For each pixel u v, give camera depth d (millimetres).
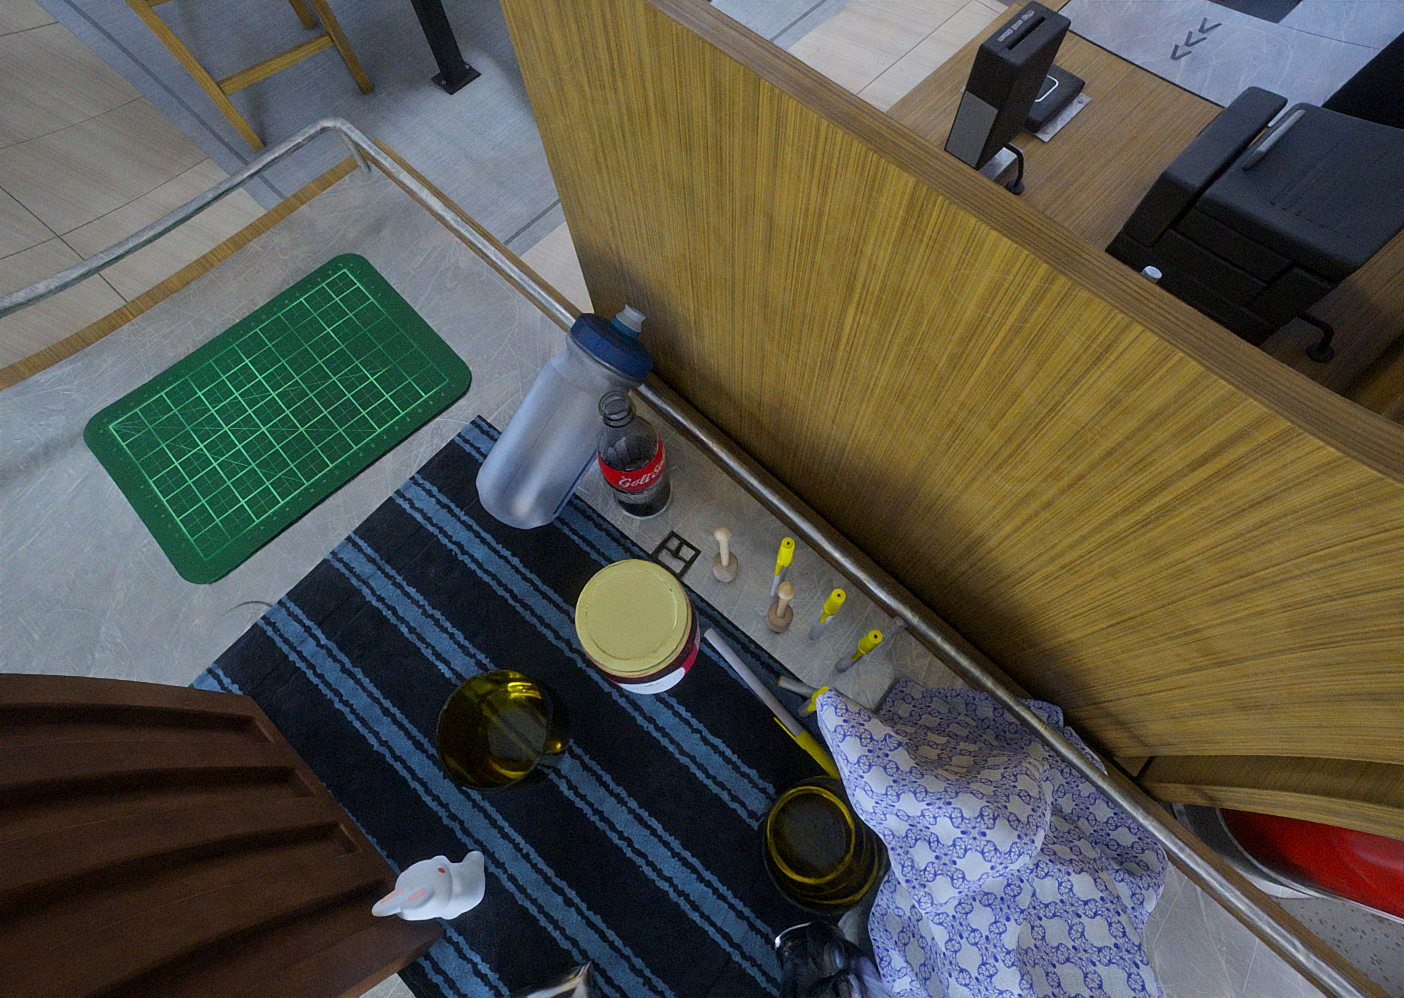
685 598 460
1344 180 703
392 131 2150
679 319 549
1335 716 328
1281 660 325
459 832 532
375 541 617
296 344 694
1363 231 681
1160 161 880
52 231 2042
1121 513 333
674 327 568
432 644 583
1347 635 288
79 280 648
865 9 2293
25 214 2058
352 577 606
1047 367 300
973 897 399
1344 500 245
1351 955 587
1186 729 431
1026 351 303
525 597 595
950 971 392
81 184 2100
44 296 641
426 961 502
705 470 637
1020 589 458
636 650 449
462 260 729
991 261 281
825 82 300
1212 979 493
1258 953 498
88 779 372
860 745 404
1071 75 910
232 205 2070
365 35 2307
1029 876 389
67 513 639
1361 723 321
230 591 608
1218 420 257
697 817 531
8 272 1988
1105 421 298
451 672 575
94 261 648
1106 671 453
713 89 330
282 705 569
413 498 631
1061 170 879
